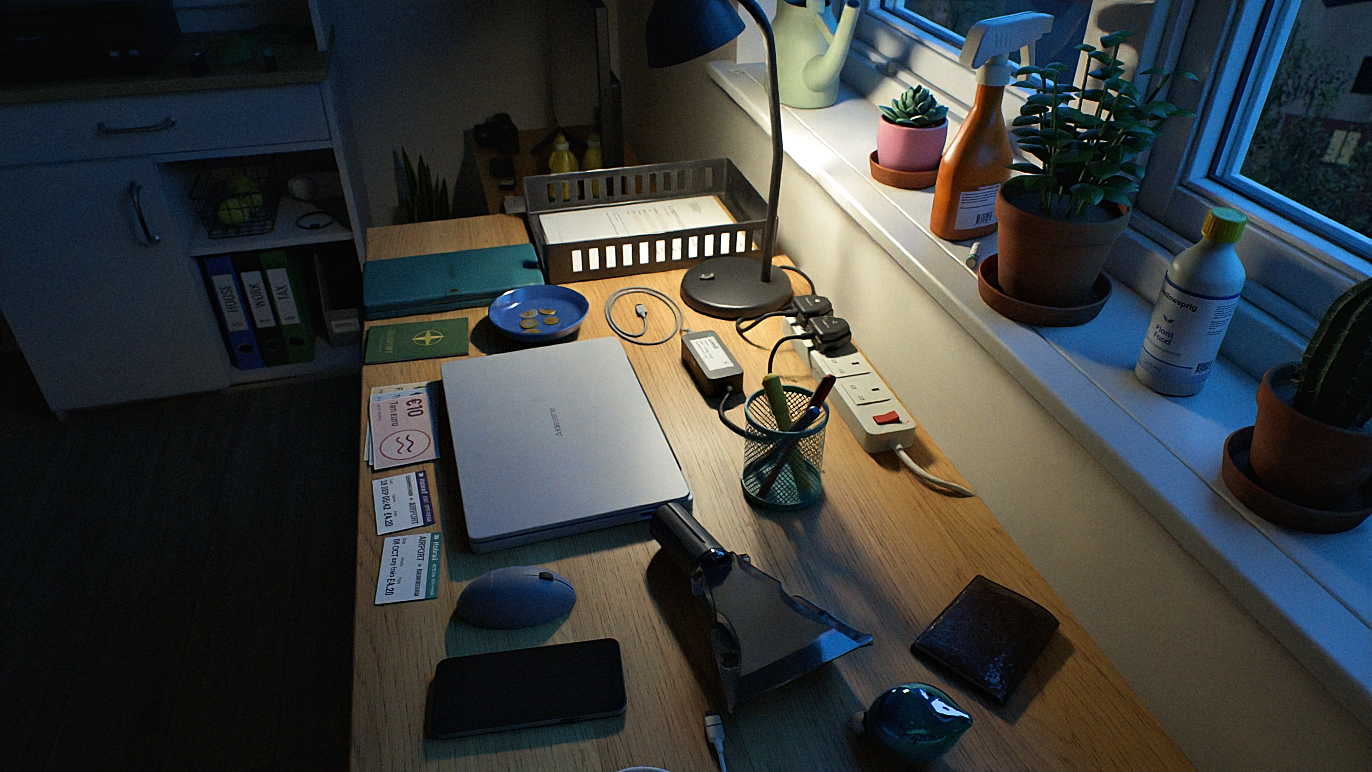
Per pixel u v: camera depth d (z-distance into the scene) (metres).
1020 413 0.896
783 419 0.908
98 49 1.876
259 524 1.972
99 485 2.074
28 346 2.126
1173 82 0.868
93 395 2.233
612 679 0.737
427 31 2.378
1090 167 0.775
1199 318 0.716
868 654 0.770
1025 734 0.708
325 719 1.576
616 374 1.076
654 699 0.733
